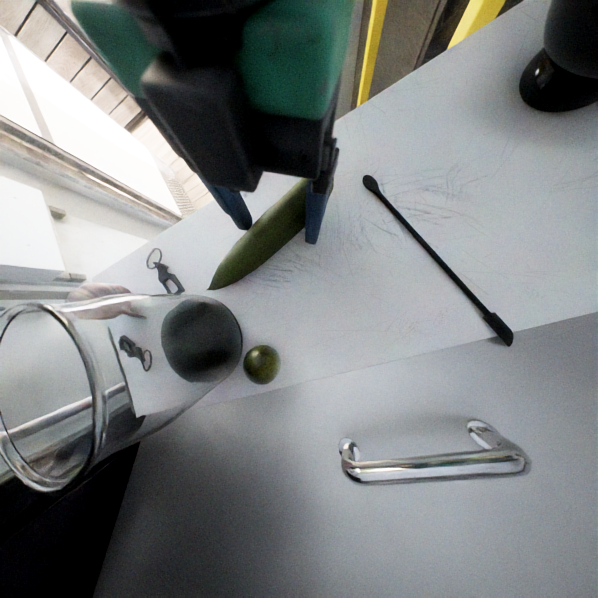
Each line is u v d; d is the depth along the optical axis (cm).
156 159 125.0
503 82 11.1
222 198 10.1
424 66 12.3
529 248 10.9
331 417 13.2
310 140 5.1
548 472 8.2
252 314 16.3
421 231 12.5
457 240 11.9
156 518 14.4
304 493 11.5
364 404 12.7
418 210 12.5
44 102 66.3
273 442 13.9
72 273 61.1
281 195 15.3
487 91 11.3
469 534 8.2
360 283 13.7
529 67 10.3
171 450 17.3
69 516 15.8
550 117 10.5
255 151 5.4
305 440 13.0
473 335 11.7
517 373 10.4
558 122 10.4
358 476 8.6
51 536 14.6
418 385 12.0
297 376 15.2
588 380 9.2
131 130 158.2
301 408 14.4
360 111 13.5
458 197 11.8
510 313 11.2
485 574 7.6
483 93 11.4
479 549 7.9
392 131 12.9
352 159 13.7
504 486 8.5
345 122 13.8
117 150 90.4
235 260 13.0
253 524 11.7
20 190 53.8
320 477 11.6
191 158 5.2
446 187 12.0
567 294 10.5
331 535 10.0
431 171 12.2
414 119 12.5
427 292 12.4
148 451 18.4
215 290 17.4
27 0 91.0
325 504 10.8
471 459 7.5
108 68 119.2
